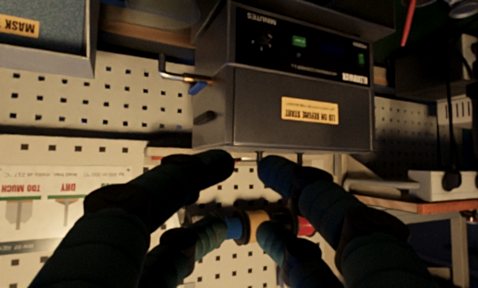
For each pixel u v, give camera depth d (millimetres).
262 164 125
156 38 619
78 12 379
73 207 488
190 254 117
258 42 364
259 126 360
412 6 428
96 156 510
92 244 58
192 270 122
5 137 456
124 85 590
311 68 401
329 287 102
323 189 98
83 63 345
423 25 662
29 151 468
